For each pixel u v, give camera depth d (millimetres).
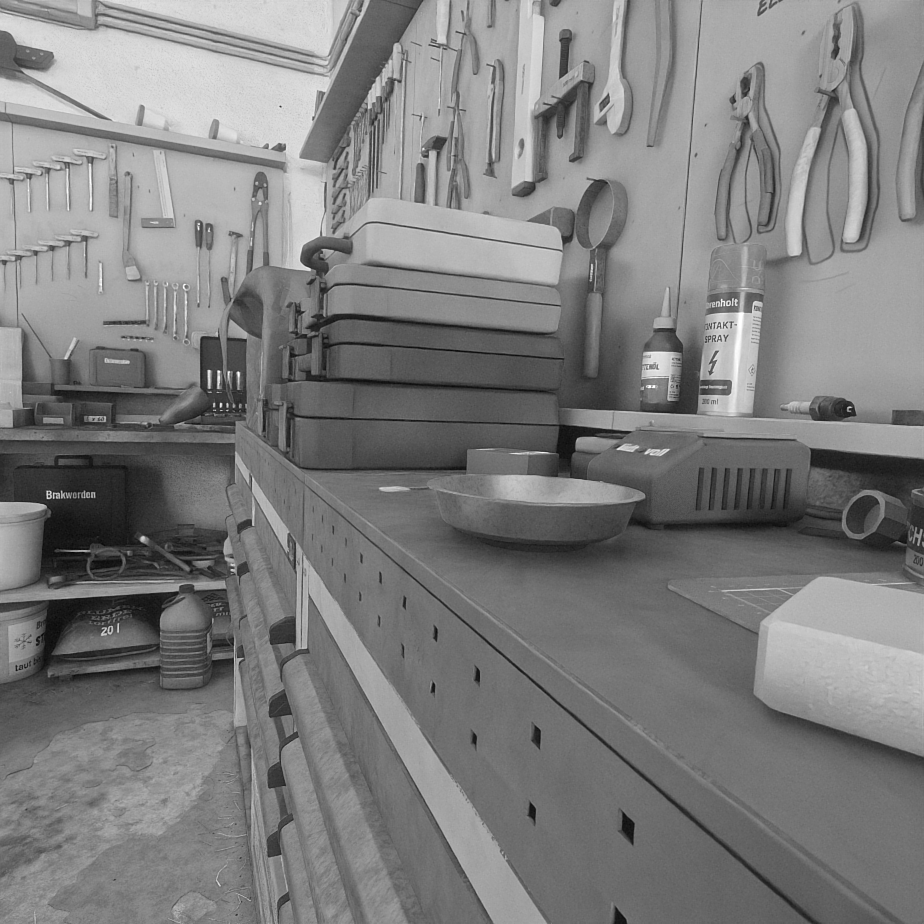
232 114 2740
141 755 1763
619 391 863
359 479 653
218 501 2901
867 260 544
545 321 778
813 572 346
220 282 2769
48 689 2112
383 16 1686
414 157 1669
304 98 2839
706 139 716
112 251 2605
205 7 2655
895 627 174
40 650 2246
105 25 2534
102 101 2560
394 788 375
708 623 255
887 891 114
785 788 144
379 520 439
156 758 1756
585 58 938
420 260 716
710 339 621
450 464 772
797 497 475
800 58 605
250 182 2768
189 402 2808
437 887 308
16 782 1623
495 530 346
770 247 636
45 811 1518
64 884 1299
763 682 177
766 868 131
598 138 908
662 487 437
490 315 752
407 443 748
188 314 2737
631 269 839
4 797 1562
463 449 775
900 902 112
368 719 431
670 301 770
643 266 817
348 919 432
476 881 266
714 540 421
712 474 447
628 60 845
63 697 2070
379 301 702
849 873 118
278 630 740
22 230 2484
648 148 807
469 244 734
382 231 694
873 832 130
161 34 2587
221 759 1761
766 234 641
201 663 2171
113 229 2597
